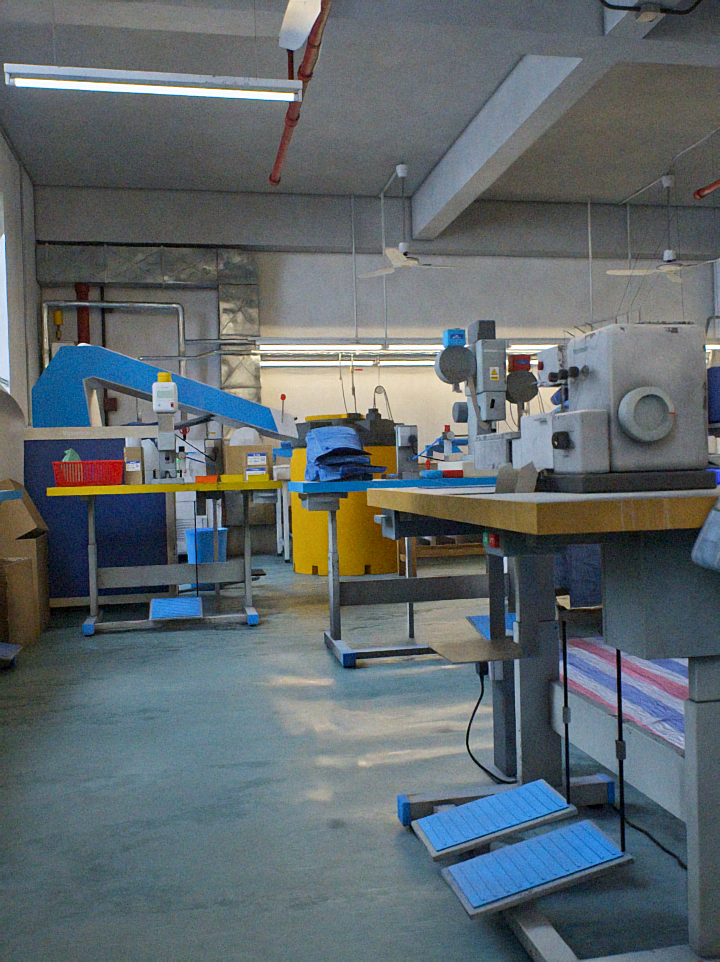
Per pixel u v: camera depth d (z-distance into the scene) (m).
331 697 3.092
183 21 4.363
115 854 1.858
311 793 2.178
